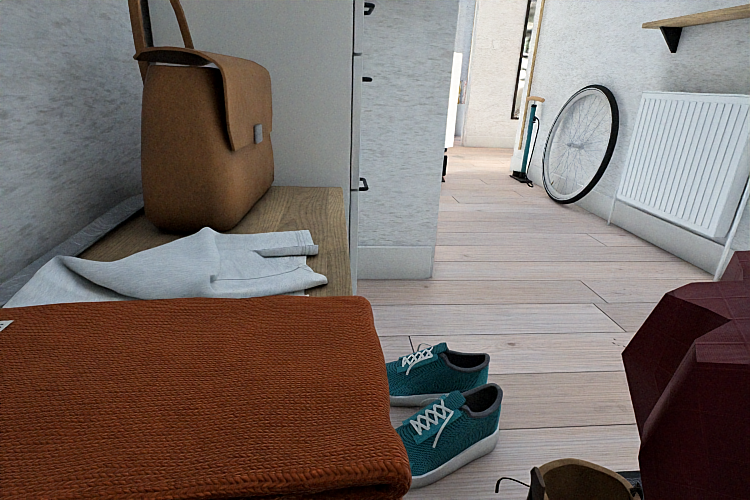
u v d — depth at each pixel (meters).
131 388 0.218
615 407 0.967
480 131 4.927
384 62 1.296
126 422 0.198
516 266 1.706
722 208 1.591
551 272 1.665
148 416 0.202
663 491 0.064
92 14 0.605
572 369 1.092
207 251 0.441
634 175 2.048
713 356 0.057
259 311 0.294
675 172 1.804
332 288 0.437
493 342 1.192
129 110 0.717
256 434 0.195
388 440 0.194
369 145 1.381
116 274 0.379
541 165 3.139
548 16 3.045
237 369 0.236
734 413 0.055
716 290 0.069
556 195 2.687
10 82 0.451
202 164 0.525
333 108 0.842
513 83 4.768
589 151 2.555
